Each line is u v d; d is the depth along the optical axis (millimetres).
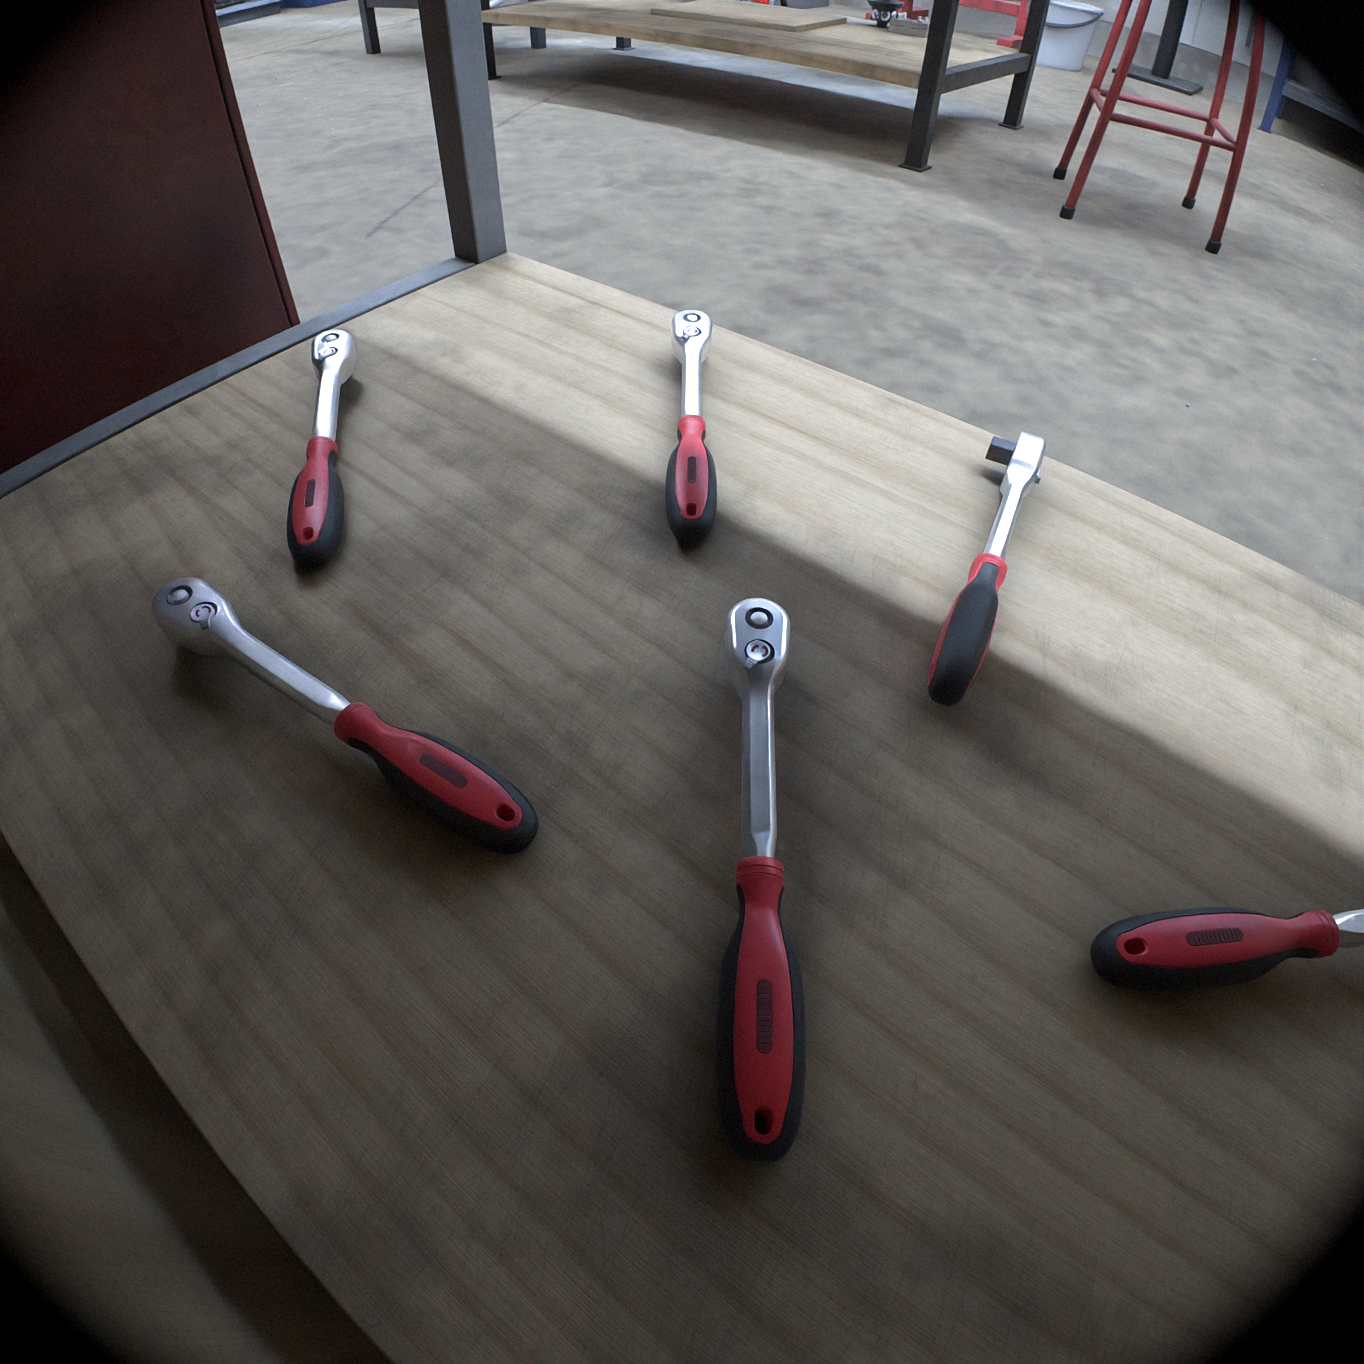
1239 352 1084
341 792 353
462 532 474
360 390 583
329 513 452
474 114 649
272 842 336
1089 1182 252
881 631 425
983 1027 289
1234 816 350
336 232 1302
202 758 363
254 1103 266
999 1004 295
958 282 1186
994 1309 227
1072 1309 225
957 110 2005
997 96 2180
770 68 2282
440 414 561
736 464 525
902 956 308
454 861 332
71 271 591
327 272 1184
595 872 330
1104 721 387
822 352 1016
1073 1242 239
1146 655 417
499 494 499
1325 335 1161
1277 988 295
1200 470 868
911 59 1564
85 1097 281
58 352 617
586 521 483
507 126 1761
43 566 453
